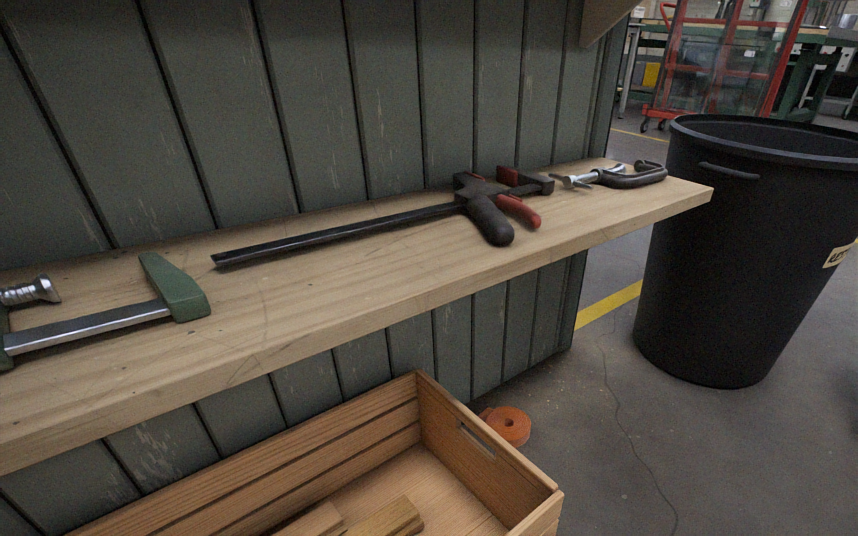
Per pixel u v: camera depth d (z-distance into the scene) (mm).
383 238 501
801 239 841
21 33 341
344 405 713
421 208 544
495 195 585
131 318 323
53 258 414
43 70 357
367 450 798
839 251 884
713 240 905
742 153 791
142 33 386
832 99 6150
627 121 4446
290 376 650
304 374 666
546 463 886
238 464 622
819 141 1057
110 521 534
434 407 785
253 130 476
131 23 379
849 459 947
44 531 520
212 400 585
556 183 724
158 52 400
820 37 3533
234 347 325
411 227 532
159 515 575
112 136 403
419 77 579
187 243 459
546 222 576
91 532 525
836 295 1579
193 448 599
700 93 3558
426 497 796
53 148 381
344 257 456
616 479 865
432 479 828
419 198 620
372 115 556
